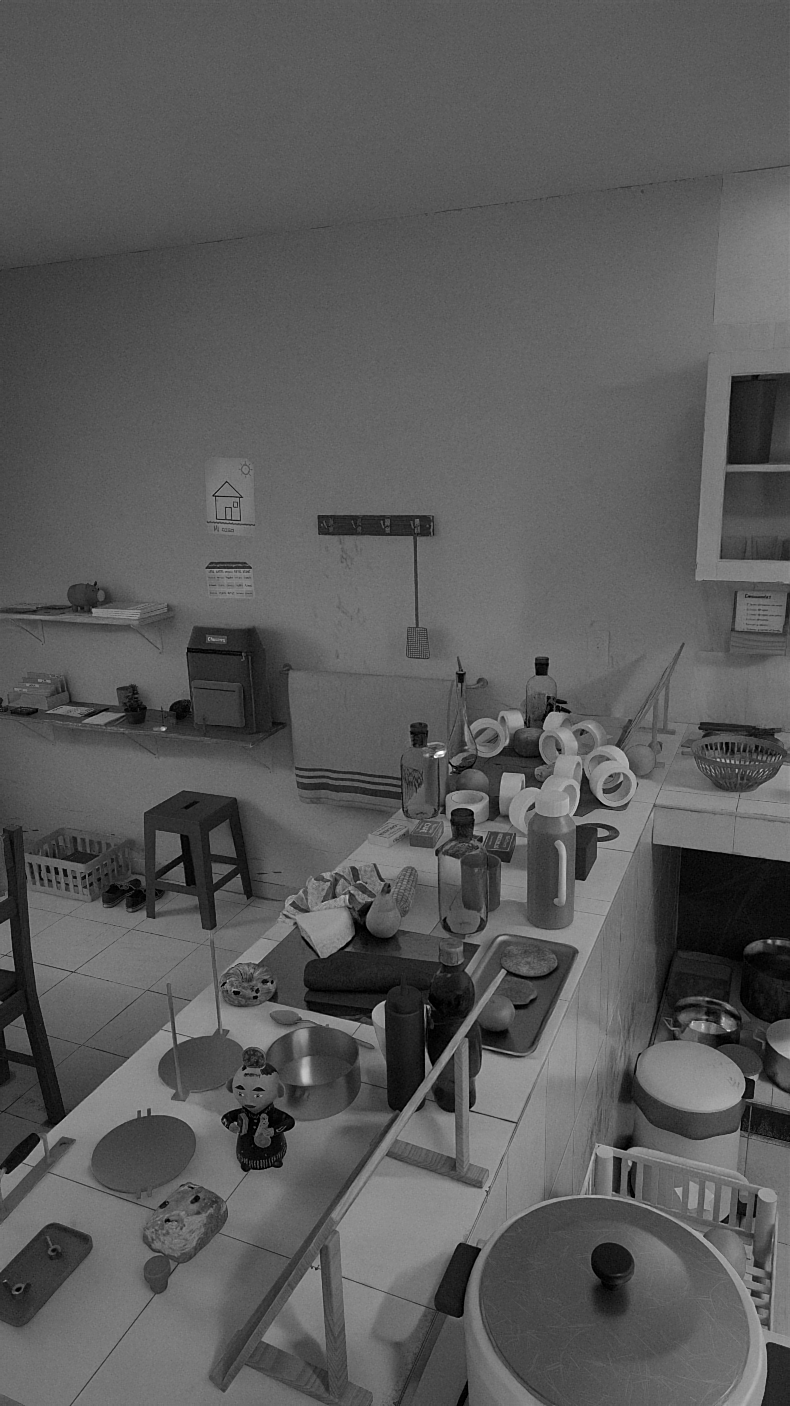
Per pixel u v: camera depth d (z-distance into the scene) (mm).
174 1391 935
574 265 2780
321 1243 800
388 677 3316
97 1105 1345
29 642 4056
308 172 2430
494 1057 1422
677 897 3176
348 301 3082
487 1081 1370
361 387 3145
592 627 3054
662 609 2949
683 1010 2809
